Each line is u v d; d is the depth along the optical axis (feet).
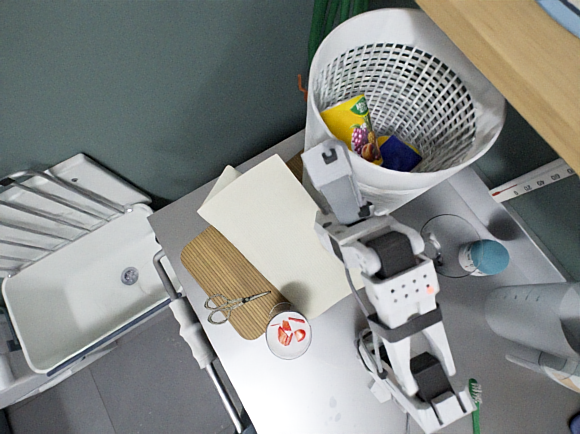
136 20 1.489
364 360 1.299
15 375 2.691
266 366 1.557
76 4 1.294
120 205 2.723
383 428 1.486
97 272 3.310
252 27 1.922
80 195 2.205
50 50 1.392
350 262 0.779
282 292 1.560
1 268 2.427
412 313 0.754
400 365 0.772
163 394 4.143
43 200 2.107
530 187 1.269
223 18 1.749
